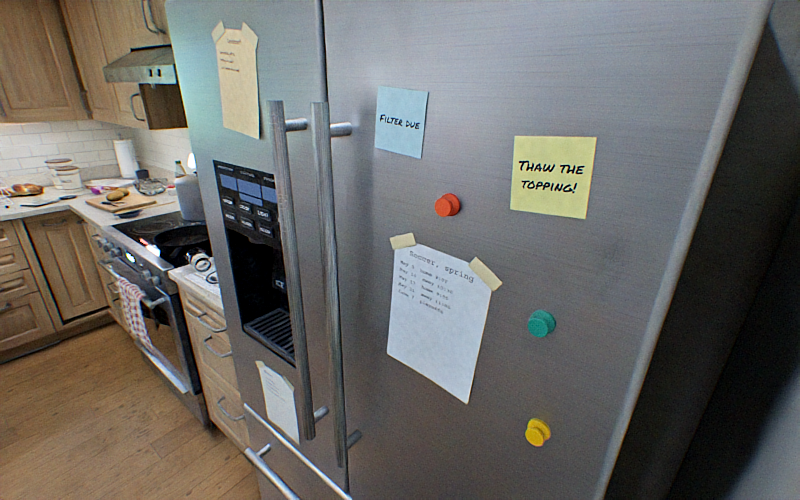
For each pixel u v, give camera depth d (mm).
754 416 622
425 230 495
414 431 639
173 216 2119
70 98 2449
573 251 382
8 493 1605
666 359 1051
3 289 2214
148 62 1524
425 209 484
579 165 354
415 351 576
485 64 382
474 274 466
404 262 535
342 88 512
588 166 349
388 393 653
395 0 423
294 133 604
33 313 2354
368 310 620
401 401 637
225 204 813
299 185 637
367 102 492
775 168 804
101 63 2148
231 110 697
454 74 406
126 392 2137
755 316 823
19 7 2181
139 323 1718
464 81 401
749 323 855
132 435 1877
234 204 793
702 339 982
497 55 372
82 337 2593
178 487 1638
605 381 402
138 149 3062
